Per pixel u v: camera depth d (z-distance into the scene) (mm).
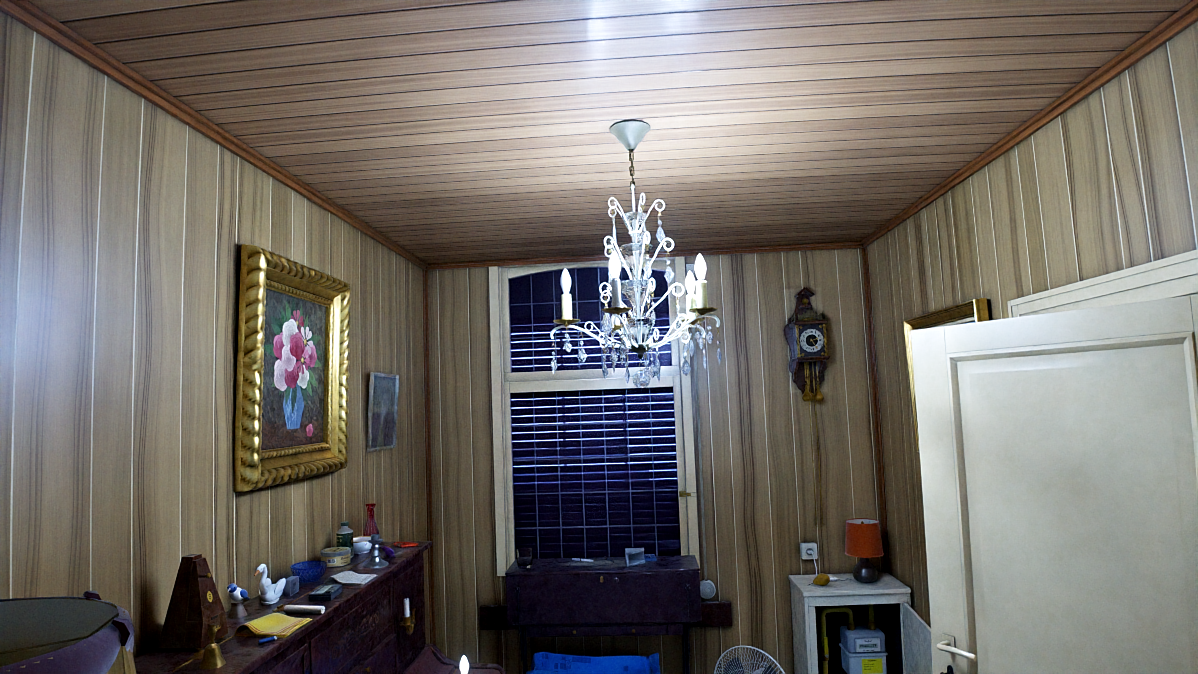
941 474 2028
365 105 1888
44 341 1375
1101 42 1646
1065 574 1715
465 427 3939
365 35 1529
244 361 2062
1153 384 1552
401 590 2559
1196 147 1513
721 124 2122
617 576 3450
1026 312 2237
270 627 1736
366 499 3029
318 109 1898
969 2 1469
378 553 2447
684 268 3914
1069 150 1989
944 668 2001
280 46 1555
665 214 3143
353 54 1610
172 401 1772
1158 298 1647
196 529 1842
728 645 3722
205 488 1893
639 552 3606
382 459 3244
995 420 1890
